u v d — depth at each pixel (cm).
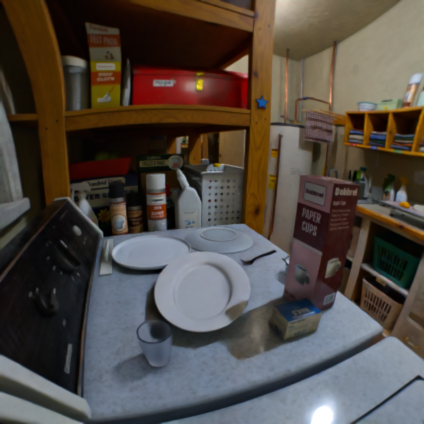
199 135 163.7
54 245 44.4
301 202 43.2
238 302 45.9
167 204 99.5
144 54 96.7
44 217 50.8
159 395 30.1
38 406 19.3
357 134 174.8
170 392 30.7
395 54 147.3
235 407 29.0
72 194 79.5
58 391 22.9
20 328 24.7
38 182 86.0
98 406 27.0
